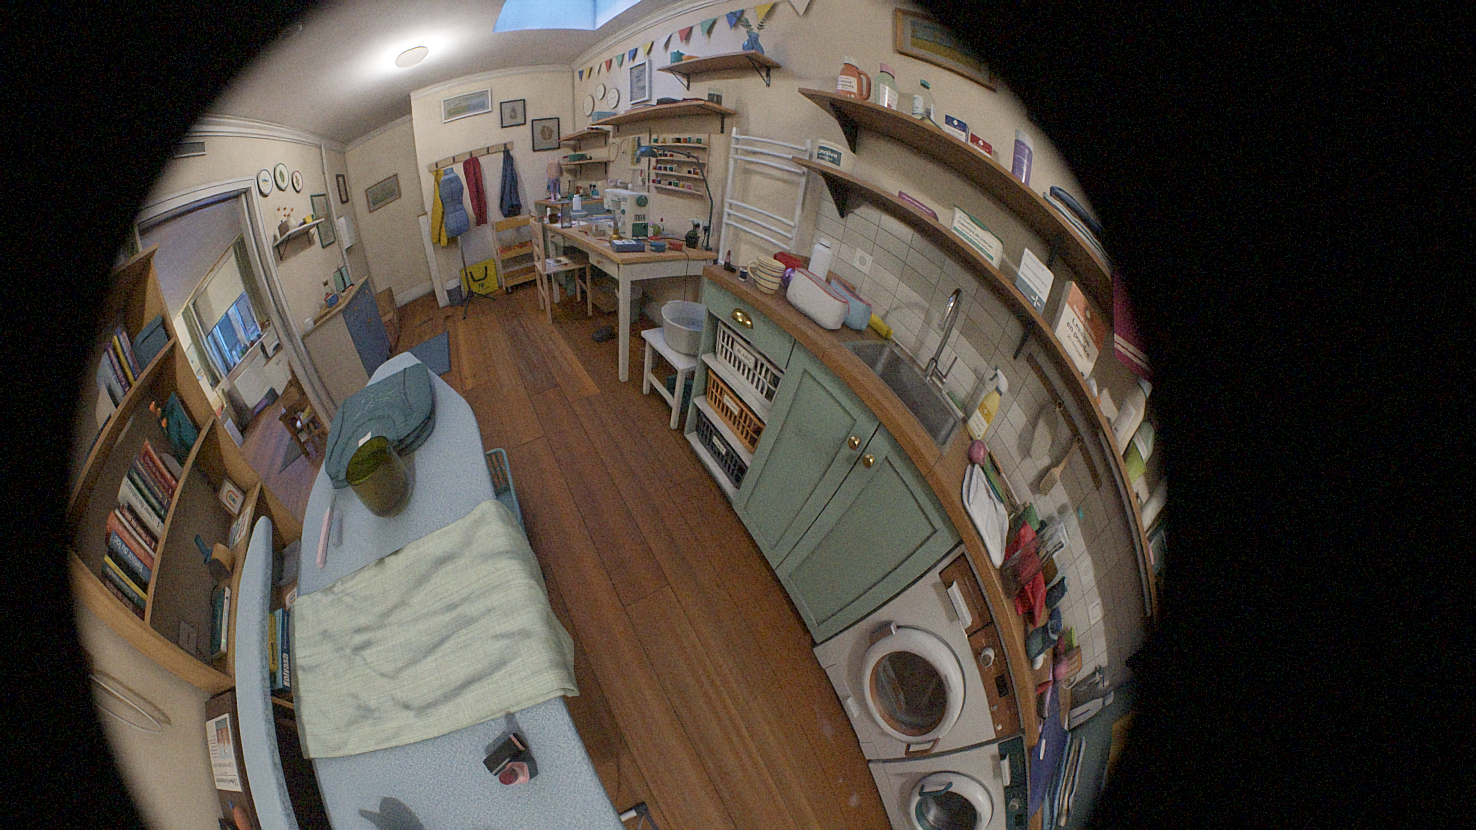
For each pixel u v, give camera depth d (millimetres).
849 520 766
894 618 664
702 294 1666
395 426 406
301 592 304
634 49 646
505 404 1853
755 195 1008
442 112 1081
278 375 2229
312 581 315
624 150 1503
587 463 1600
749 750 928
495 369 2065
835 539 841
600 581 1290
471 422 463
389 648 281
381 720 236
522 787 225
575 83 1310
